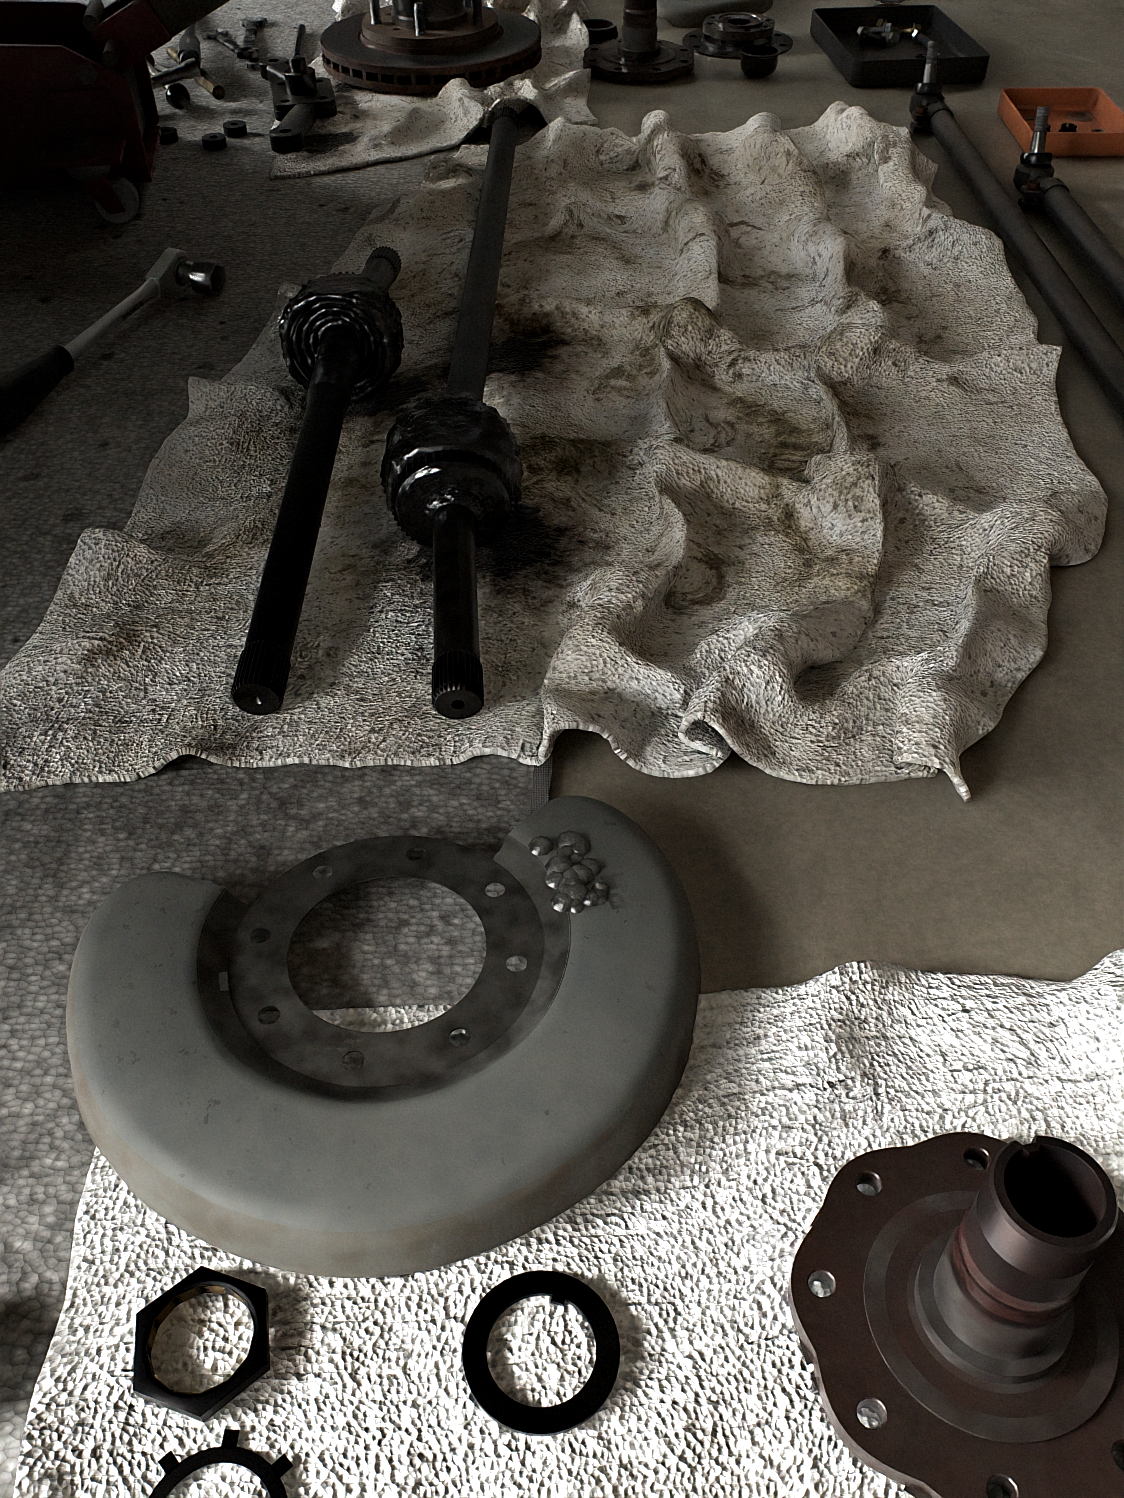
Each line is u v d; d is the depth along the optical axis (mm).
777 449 1052
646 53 1763
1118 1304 531
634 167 1489
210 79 1717
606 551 951
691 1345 536
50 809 764
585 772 788
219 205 1441
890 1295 532
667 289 1260
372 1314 542
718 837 749
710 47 1862
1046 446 1050
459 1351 532
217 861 733
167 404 1115
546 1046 609
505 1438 507
